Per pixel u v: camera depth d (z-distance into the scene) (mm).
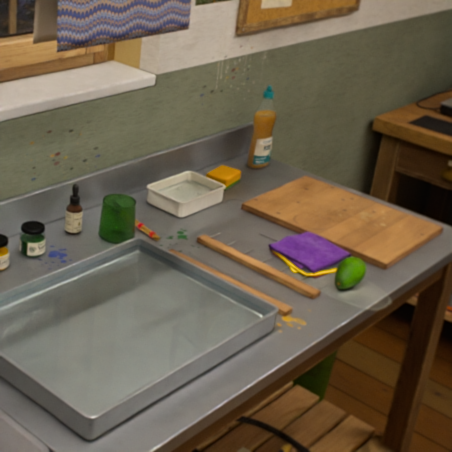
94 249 1904
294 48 2559
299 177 2386
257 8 2332
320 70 2714
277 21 2413
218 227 2055
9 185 1897
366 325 1884
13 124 1845
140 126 2158
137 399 1379
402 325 3395
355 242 2001
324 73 2739
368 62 2931
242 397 1481
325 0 2572
